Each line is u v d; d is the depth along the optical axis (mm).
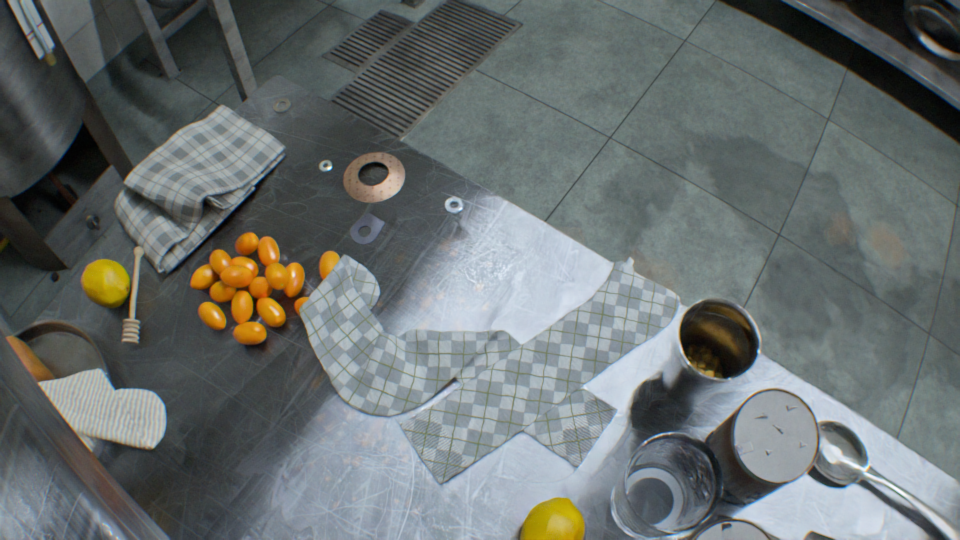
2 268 1687
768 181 1822
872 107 1997
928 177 1850
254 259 711
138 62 2105
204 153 748
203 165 735
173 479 588
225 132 785
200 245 721
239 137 782
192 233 717
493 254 713
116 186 1704
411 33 2119
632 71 2031
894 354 1546
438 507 583
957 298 1625
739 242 1719
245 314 659
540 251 714
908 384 1501
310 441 612
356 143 789
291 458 603
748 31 2159
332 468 600
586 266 705
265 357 654
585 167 1838
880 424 1452
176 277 700
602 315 675
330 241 722
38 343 655
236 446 607
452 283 696
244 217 739
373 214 739
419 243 720
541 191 1797
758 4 2247
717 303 571
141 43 2068
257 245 696
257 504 580
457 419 621
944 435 1422
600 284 695
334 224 732
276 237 725
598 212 1764
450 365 641
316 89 1997
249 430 616
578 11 2179
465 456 603
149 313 678
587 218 1754
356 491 589
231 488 586
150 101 2005
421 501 585
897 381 1507
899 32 1930
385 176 764
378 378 629
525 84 1996
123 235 729
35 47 1207
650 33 2129
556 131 1902
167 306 682
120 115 1980
